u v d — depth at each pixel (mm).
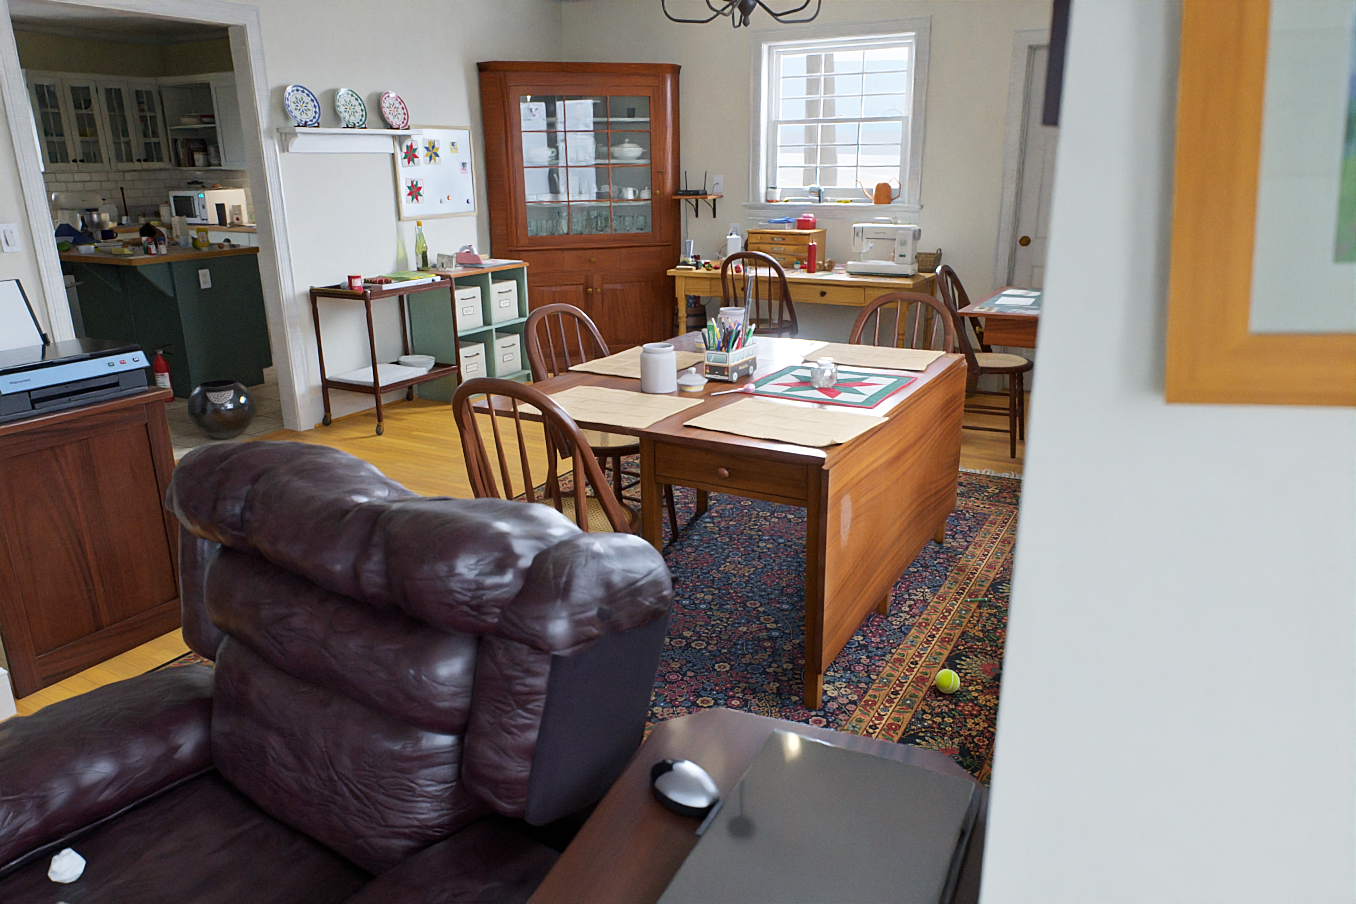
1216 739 685
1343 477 604
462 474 4587
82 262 5951
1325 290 568
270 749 1399
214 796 1486
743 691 2684
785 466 2440
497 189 6343
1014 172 5658
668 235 6702
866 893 946
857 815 1057
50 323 4123
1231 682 670
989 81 5601
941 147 5831
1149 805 722
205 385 5230
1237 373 593
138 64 8870
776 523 3916
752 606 3194
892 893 945
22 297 2941
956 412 3477
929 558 3558
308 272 5263
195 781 1535
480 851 1209
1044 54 5497
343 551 1234
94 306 6379
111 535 2868
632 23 6614
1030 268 5844
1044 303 663
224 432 5142
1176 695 691
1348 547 613
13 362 2625
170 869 1330
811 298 5722
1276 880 691
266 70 4848
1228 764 686
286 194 5072
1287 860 683
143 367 2864
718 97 6450
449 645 1219
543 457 4836
